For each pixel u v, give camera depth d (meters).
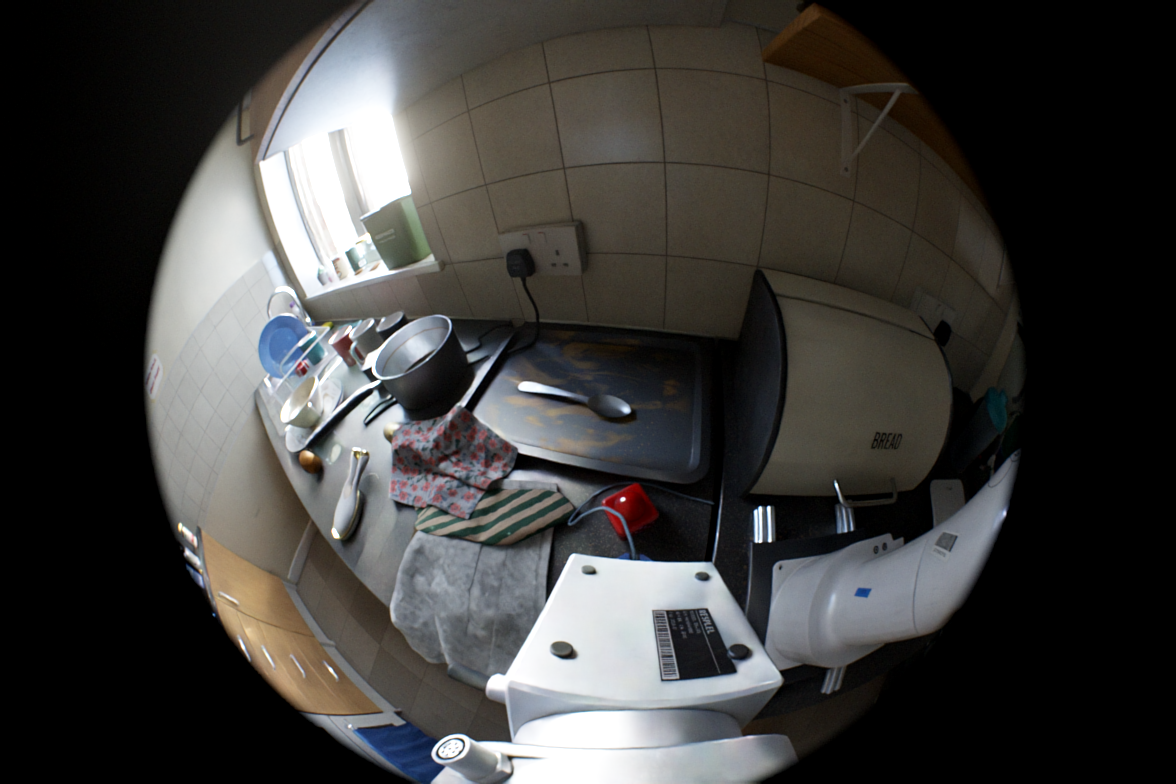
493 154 0.342
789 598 0.142
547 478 0.336
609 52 0.182
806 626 0.096
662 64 0.182
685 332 0.495
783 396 0.216
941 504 0.116
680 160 0.288
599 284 0.485
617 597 0.073
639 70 0.198
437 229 0.480
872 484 0.199
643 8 0.089
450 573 0.222
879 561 0.080
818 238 0.281
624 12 0.102
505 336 0.569
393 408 0.462
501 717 0.427
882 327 0.202
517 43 0.166
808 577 0.139
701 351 0.433
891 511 0.182
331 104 0.103
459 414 0.370
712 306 0.442
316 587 0.731
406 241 0.525
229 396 0.521
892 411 0.172
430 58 0.132
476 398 0.437
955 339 0.185
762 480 0.249
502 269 0.519
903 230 0.176
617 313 0.520
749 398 0.307
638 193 0.344
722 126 0.228
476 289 0.578
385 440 0.406
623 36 0.155
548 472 0.342
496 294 0.573
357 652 0.512
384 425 0.432
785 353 0.221
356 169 0.546
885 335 0.194
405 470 0.352
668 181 0.317
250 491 0.585
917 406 0.155
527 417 0.405
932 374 0.148
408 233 0.512
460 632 0.179
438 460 0.340
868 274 0.268
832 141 0.163
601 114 0.265
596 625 0.057
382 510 0.310
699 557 0.240
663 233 0.380
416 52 0.103
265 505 0.675
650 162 0.304
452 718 0.370
